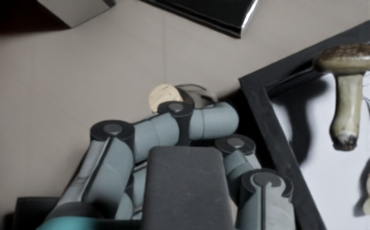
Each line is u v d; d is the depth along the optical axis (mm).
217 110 167
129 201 149
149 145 150
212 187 74
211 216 68
